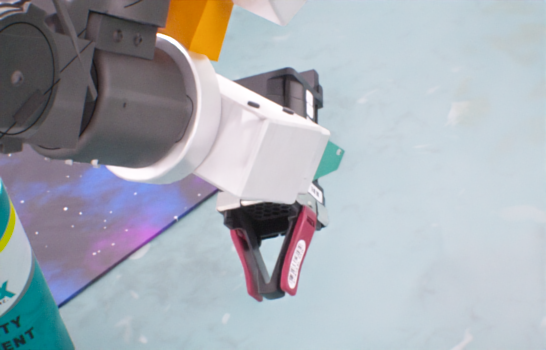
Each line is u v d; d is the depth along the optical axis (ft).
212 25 2.170
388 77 3.500
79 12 1.952
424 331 2.856
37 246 3.289
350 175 3.258
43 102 1.881
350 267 3.036
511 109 3.311
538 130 3.236
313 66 3.600
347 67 3.566
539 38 3.489
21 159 3.551
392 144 3.308
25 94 1.849
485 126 3.286
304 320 2.948
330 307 2.960
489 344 2.795
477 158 3.209
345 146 3.338
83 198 3.384
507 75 3.408
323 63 3.600
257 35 3.754
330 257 3.071
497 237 3.010
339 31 3.689
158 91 2.083
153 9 2.036
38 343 2.833
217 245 3.176
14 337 2.792
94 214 3.331
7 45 1.804
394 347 2.841
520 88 3.361
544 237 2.980
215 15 2.164
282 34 3.733
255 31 3.770
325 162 2.361
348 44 3.638
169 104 2.101
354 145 3.334
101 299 3.125
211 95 2.149
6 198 2.700
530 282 2.894
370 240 3.084
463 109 3.348
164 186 3.354
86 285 3.160
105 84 2.000
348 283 3.001
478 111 3.331
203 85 2.139
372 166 3.265
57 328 2.880
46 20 1.940
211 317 3.012
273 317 2.974
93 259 3.214
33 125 1.872
